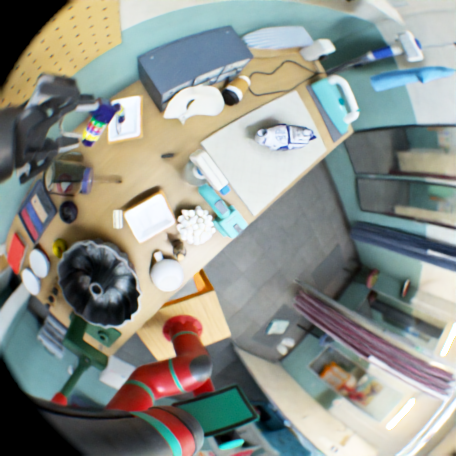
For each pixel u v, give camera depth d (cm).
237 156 53.6
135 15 10.3
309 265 213.3
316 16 39.3
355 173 165.0
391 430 68.8
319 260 221.6
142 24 14.0
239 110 51.6
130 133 34.1
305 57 58.0
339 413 122.8
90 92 21.0
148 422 7.4
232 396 41.1
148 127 39.1
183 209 49.4
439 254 112.1
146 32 17.2
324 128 71.6
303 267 208.4
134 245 43.2
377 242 176.0
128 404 17.7
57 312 27.4
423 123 81.5
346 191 195.6
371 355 101.4
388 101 91.4
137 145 38.7
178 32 23.9
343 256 250.2
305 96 63.4
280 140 49.5
